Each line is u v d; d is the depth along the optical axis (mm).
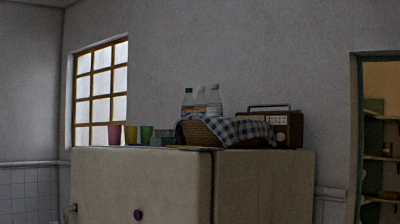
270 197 1217
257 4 1639
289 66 1562
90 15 2641
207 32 1871
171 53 2067
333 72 1418
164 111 2139
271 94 1642
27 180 2905
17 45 2714
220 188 1055
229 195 1082
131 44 2313
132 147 1295
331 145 1459
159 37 2127
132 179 1180
